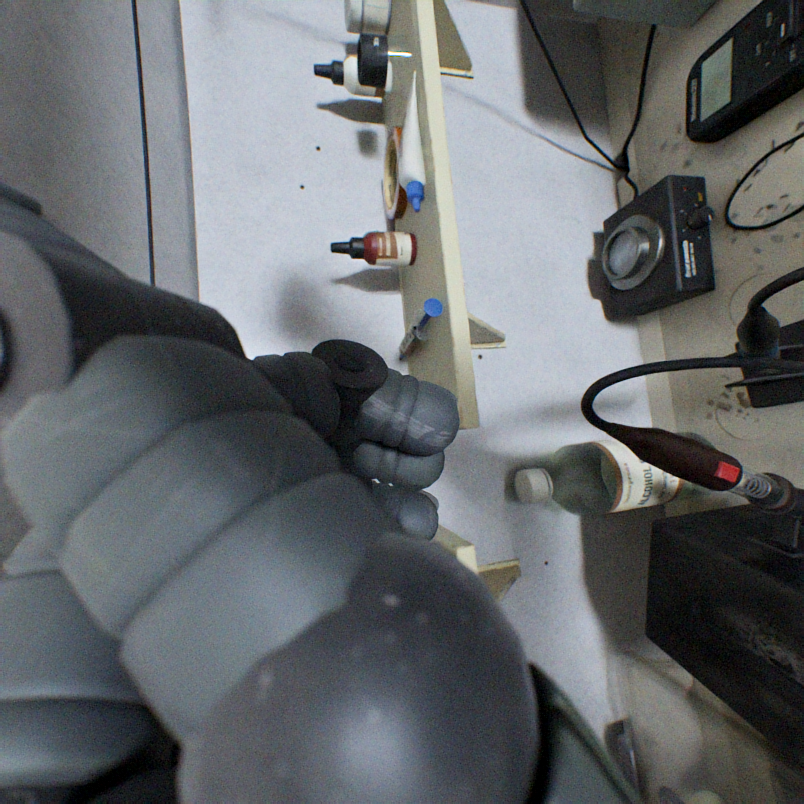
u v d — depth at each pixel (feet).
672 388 1.640
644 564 1.667
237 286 1.398
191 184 1.418
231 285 1.394
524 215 1.712
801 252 1.201
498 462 1.559
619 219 1.614
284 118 1.505
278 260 1.442
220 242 1.401
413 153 1.117
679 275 1.383
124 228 1.060
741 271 1.358
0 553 0.688
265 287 1.421
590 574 1.602
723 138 1.376
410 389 0.230
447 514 1.488
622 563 1.643
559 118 1.813
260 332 1.400
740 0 1.335
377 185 1.565
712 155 1.430
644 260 1.472
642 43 1.684
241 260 1.411
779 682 0.854
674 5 1.375
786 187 1.229
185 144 1.408
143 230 1.134
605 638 1.587
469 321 1.267
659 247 1.423
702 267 1.408
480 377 1.580
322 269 1.477
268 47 1.520
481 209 1.665
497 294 1.639
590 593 1.593
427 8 1.126
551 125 1.798
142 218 1.136
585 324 1.726
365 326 1.492
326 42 1.579
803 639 0.847
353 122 1.570
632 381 1.753
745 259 1.344
